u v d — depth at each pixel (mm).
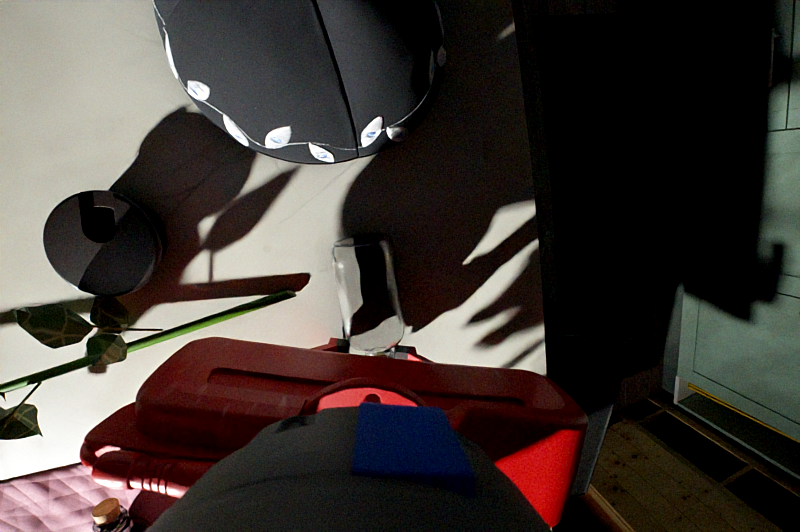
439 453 59
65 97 171
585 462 1032
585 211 1322
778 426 1144
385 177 226
